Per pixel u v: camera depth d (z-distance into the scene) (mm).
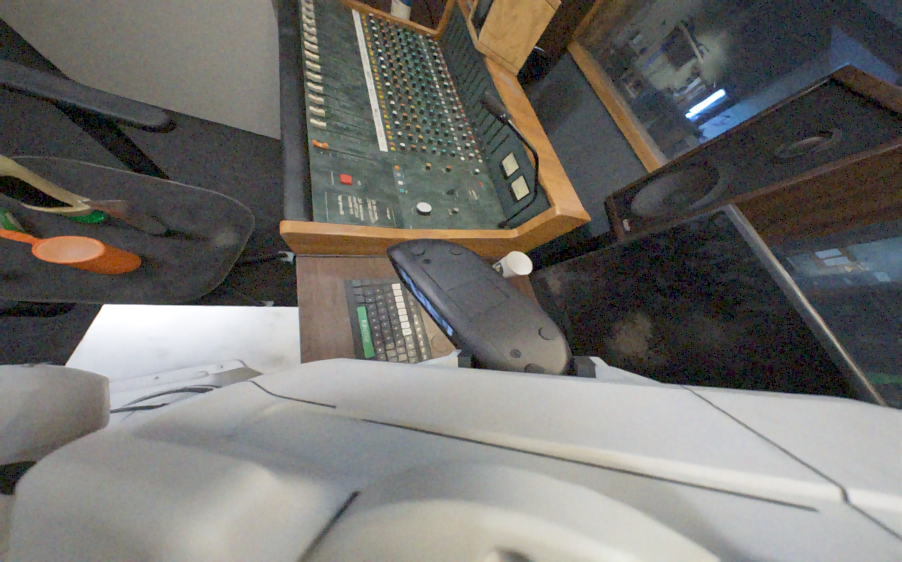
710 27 3478
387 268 480
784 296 231
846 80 278
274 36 809
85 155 833
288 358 440
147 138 946
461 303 124
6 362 601
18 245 413
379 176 458
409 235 418
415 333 433
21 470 54
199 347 388
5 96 793
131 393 293
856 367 199
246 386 66
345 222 383
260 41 819
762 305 243
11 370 130
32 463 56
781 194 308
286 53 456
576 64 839
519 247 597
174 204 546
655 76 4141
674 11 3200
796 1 3285
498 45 550
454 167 550
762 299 243
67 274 428
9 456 113
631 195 498
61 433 129
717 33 3580
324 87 481
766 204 329
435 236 437
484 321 118
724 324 268
